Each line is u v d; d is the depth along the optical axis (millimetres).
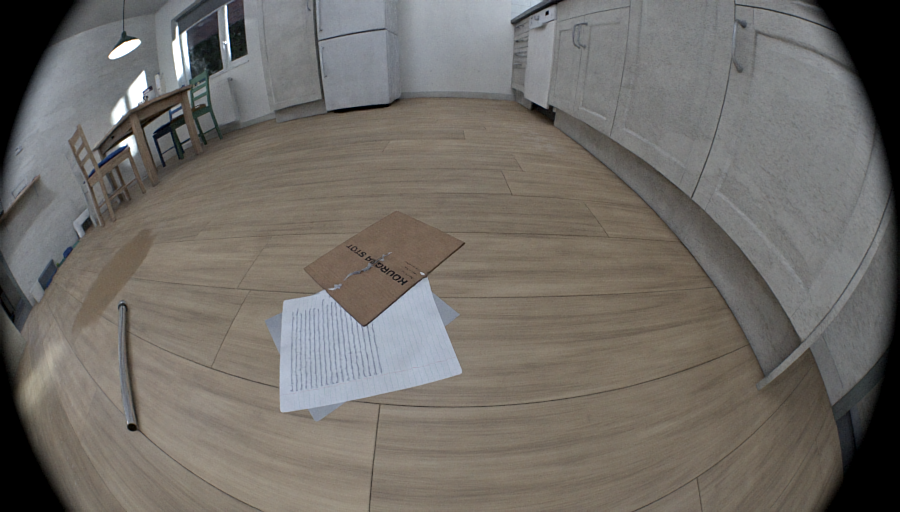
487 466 253
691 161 466
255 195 795
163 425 208
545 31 1224
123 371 223
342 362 356
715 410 240
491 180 812
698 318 390
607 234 606
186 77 1839
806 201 134
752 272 325
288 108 1970
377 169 886
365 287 464
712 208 416
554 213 670
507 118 1615
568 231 609
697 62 328
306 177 873
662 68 469
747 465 135
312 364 350
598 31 723
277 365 342
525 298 453
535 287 473
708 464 178
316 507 198
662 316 406
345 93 1838
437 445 275
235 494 178
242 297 441
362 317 415
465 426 294
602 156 1028
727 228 371
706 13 207
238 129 2393
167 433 201
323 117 1891
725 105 295
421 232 589
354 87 1810
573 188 798
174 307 400
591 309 430
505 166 909
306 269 499
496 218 643
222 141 1948
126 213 925
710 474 164
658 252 555
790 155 152
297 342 376
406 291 462
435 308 437
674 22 332
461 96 2422
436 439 281
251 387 307
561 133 1399
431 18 1846
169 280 463
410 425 294
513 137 1227
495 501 219
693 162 459
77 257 555
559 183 820
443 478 243
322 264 510
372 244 558
